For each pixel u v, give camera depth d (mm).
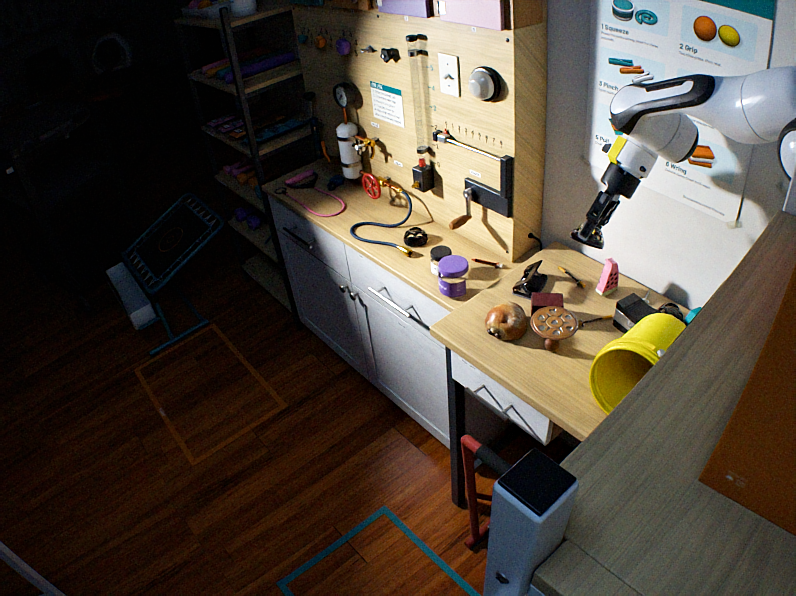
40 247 3643
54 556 1783
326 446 2146
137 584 1708
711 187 1119
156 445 2203
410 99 1601
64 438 2253
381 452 2102
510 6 1155
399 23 1465
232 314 2820
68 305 3040
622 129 943
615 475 302
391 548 1787
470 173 1562
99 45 3949
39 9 5745
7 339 2850
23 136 2458
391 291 1741
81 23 6021
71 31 6217
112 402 2411
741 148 1013
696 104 766
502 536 263
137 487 2040
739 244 1127
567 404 1140
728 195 1092
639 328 1070
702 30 948
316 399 2337
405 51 1509
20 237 3062
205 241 2582
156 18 6942
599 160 1343
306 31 1836
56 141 2551
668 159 964
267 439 2194
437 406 1895
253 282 3011
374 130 1823
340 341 2320
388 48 1557
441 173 1664
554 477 240
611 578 254
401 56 1533
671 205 1237
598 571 259
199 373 2515
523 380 1206
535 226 1605
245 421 2275
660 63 1068
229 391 2413
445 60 1400
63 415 2363
